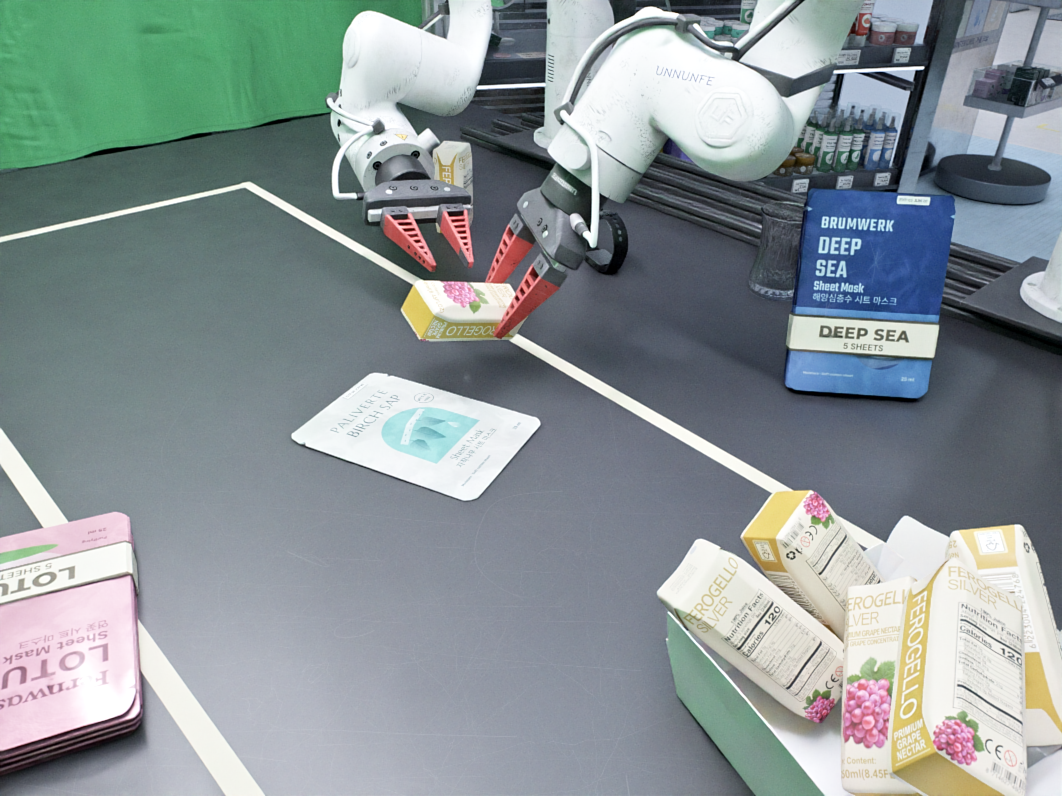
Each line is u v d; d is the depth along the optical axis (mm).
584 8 1146
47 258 946
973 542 425
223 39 1322
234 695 463
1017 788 319
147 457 642
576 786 422
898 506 612
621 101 629
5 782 418
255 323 827
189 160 1252
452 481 621
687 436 680
